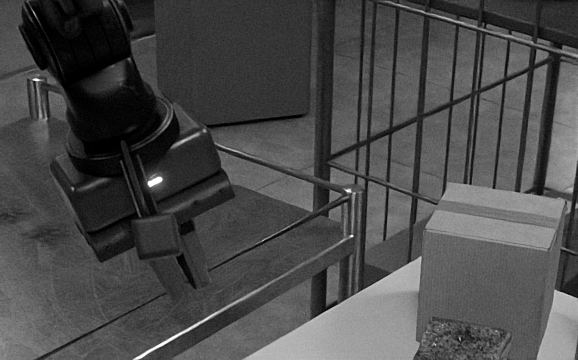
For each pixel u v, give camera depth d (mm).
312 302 2062
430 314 1072
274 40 3669
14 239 1193
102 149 772
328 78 1870
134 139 773
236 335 2752
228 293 1137
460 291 1055
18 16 4442
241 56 3644
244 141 3658
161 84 3877
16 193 1275
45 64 738
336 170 3534
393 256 2048
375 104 3986
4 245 1181
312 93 4026
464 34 4653
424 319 1075
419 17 4786
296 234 1246
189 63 3600
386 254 2053
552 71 2452
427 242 1040
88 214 781
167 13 3692
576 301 1174
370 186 3461
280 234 1159
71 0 683
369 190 3439
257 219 1268
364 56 4363
